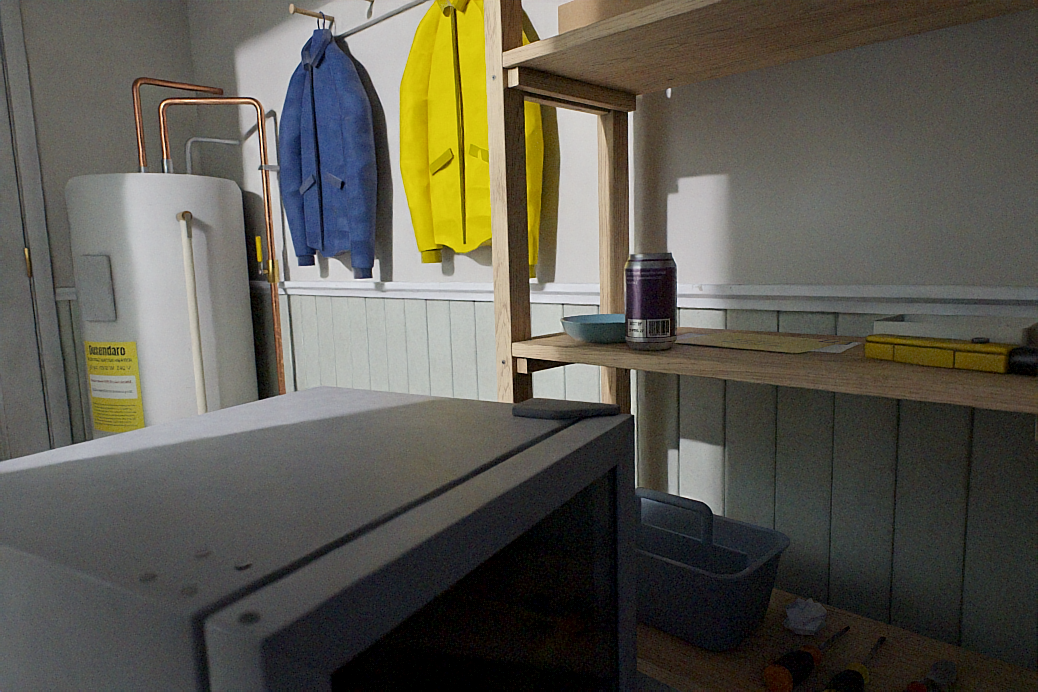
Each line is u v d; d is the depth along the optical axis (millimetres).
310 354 2115
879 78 939
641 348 876
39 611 415
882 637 918
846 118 974
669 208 1188
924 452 955
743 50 902
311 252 1922
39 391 2202
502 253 989
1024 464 876
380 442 641
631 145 1226
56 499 510
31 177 2134
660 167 1191
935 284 921
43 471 582
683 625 927
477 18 1359
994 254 872
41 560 406
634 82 1054
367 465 571
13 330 2142
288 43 1991
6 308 2125
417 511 464
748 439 1137
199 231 1977
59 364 2222
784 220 1052
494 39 952
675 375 1219
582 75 1003
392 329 1799
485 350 1558
